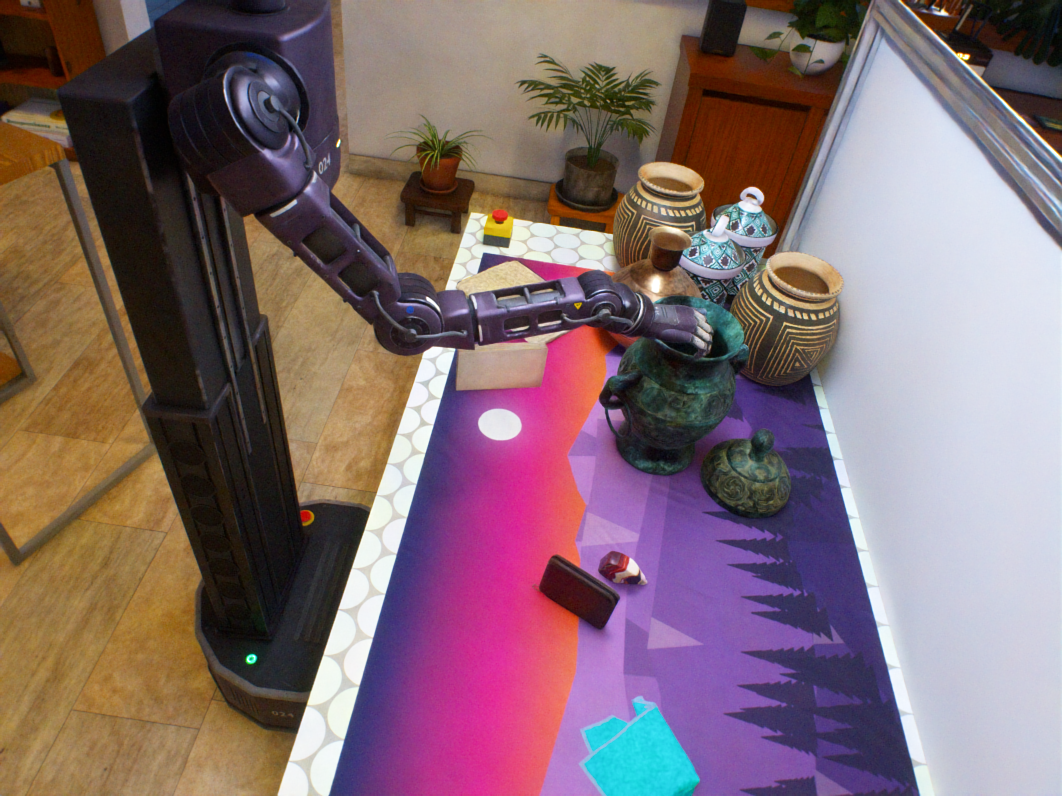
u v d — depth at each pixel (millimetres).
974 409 1045
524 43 3139
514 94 3292
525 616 1120
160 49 783
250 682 1488
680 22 3032
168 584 1886
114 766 1555
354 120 3431
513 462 1348
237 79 713
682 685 1068
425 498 1263
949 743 978
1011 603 903
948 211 1196
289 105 783
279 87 767
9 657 1694
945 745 986
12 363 2304
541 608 1134
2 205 3053
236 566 1383
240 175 751
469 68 3229
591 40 3109
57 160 1561
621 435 1398
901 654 1135
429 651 1060
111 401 2323
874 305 1422
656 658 1095
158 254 927
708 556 1245
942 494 1093
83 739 1586
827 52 2744
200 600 1607
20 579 1841
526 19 3072
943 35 2789
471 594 1137
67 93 789
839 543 1299
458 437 1377
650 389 1225
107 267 2827
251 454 1315
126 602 1835
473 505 1264
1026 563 887
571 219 3527
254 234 3113
